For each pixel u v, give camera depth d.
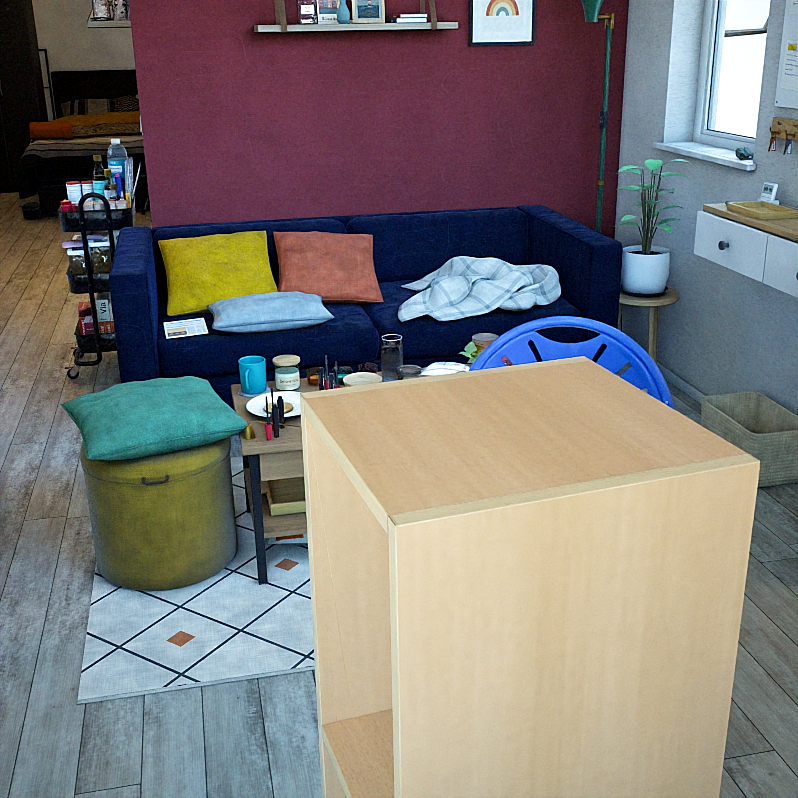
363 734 1.024
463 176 4.370
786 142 3.198
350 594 0.998
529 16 4.184
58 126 8.135
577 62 4.307
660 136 4.095
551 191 4.482
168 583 2.675
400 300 3.848
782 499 3.156
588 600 0.755
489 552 0.709
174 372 3.428
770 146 3.280
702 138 4.019
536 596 0.737
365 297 3.784
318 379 2.860
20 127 9.200
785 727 2.140
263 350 3.461
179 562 2.664
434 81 4.201
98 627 2.531
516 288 3.638
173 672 2.349
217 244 3.806
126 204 4.132
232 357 3.448
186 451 2.616
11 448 3.640
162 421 2.559
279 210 4.246
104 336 4.269
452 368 2.943
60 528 3.048
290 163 4.188
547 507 0.713
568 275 3.835
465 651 0.732
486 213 4.180
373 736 1.021
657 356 4.304
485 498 0.713
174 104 4.008
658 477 0.741
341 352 3.529
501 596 0.726
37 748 2.115
